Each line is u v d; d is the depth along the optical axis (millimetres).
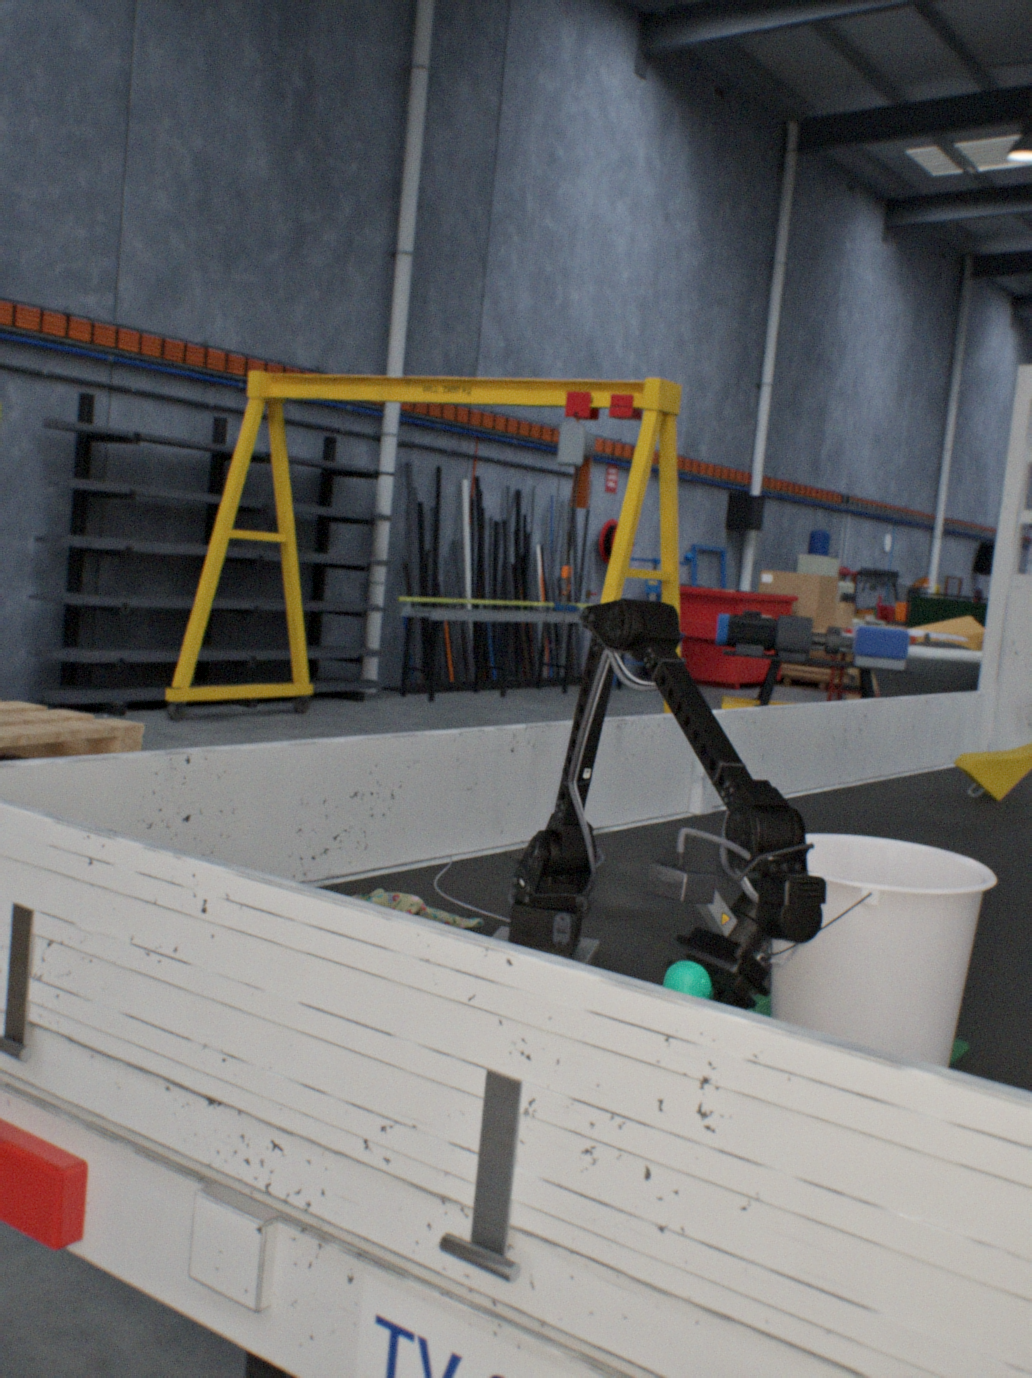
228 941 1528
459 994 1346
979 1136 1067
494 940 1347
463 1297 1433
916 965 1715
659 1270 1230
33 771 2056
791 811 1704
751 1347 1193
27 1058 1706
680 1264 1215
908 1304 1104
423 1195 1393
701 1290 1207
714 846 3232
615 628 1975
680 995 1229
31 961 1718
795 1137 1155
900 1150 1105
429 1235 1390
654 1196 1232
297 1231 1548
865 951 1715
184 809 2291
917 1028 1733
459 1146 1350
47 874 1702
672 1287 1223
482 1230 1331
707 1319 1217
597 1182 1265
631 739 3362
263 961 1498
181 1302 1656
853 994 1728
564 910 2184
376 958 1405
